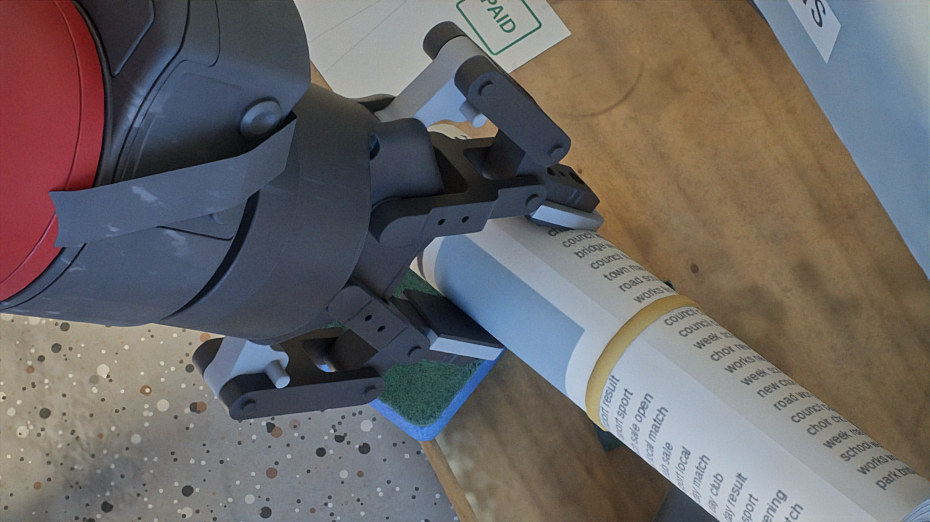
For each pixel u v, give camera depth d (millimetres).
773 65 1018
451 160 644
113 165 506
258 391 643
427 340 675
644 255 987
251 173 532
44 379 1810
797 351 970
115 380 1809
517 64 1020
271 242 558
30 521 1769
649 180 999
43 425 1797
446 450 957
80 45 504
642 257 986
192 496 1773
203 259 541
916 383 963
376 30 1026
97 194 500
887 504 603
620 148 1005
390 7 1030
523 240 677
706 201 995
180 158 521
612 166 1002
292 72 530
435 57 612
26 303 522
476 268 682
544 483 951
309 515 1766
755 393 631
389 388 933
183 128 517
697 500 643
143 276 531
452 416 958
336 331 684
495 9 1029
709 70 1018
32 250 501
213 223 537
